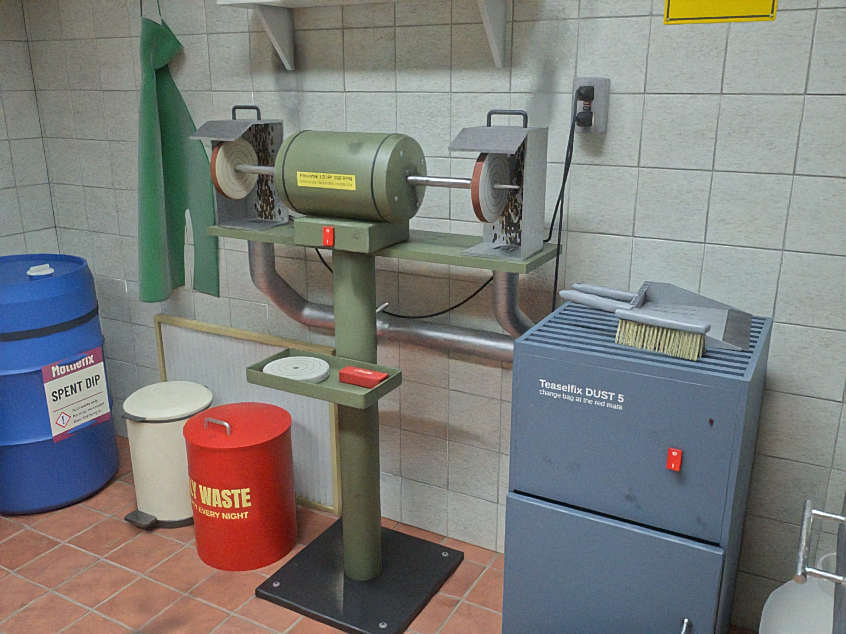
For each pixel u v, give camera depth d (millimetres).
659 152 1617
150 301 2229
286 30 1954
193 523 2243
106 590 1957
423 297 2002
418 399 2099
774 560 1733
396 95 1883
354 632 1785
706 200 1597
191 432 1992
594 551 1388
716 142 1559
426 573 1979
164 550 2121
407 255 1649
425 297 1999
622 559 1364
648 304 1590
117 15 2257
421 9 1790
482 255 1583
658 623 1363
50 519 2273
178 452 2165
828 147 1464
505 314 1658
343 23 1900
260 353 2277
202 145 2188
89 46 2347
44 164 2590
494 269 1556
